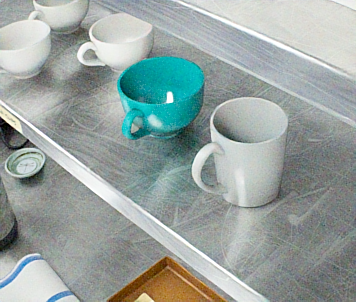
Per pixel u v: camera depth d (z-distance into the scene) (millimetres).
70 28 996
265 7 444
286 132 641
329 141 759
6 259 1224
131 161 759
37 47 873
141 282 1145
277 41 409
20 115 848
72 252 1228
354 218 661
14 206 1338
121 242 1240
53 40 996
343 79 378
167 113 729
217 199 700
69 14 966
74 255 1222
